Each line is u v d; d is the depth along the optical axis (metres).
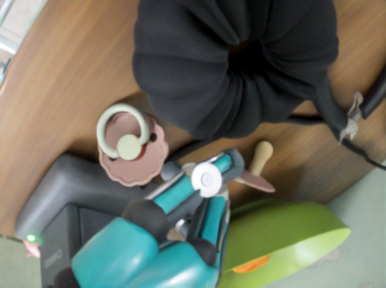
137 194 0.196
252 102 0.134
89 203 0.185
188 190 0.085
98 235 0.071
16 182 0.182
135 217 0.075
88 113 0.155
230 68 0.138
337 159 0.286
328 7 0.103
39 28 0.109
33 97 0.136
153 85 0.112
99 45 0.126
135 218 0.075
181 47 0.106
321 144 0.250
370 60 0.179
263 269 0.391
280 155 0.243
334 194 0.374
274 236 0.222
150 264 0.069
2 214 0.208
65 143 0.168
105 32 0.122
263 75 0.135
